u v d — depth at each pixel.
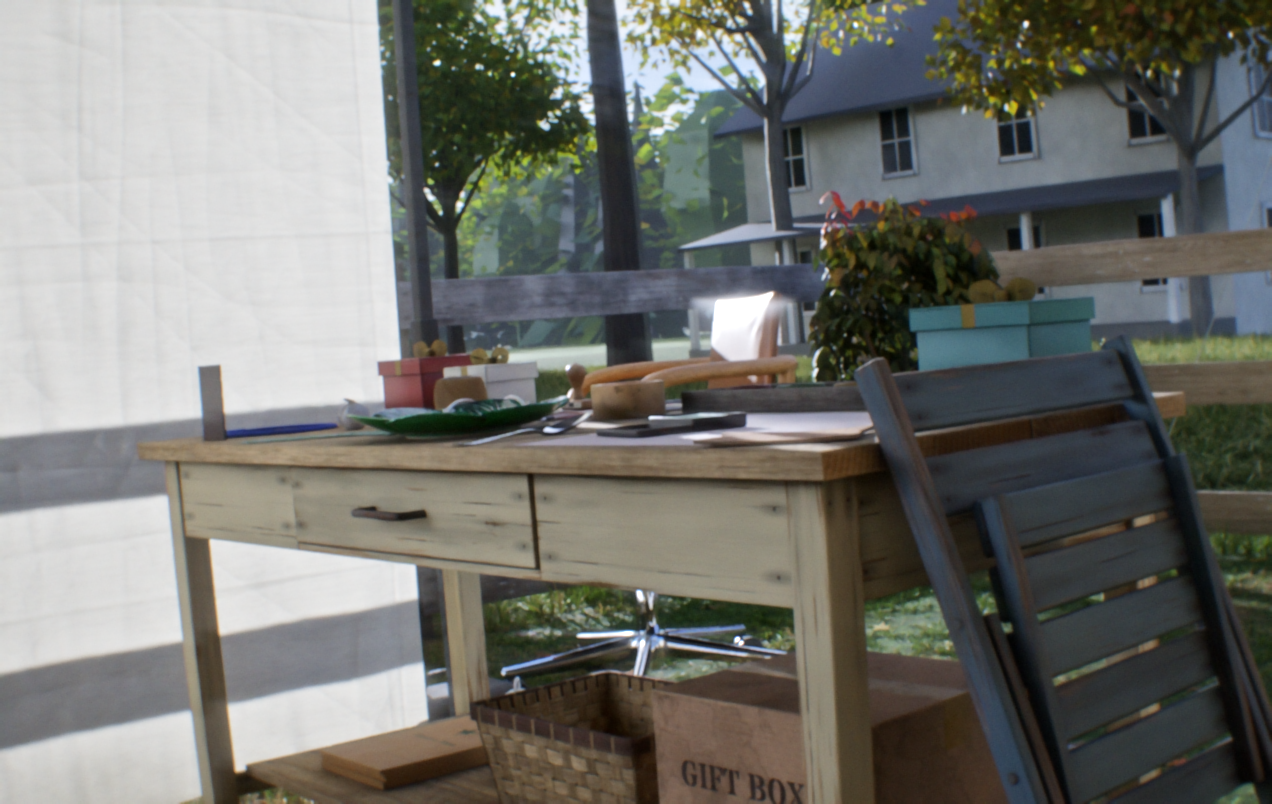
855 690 1.531
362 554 2.163
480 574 4.942
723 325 4.054
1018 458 1.585
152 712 2.990
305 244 3.228
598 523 1.770
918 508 1.470
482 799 2.374
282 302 3.196
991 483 1.543
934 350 1.896
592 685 2.464
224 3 3.103
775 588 1.570
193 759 3.045
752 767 1.849
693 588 1.661
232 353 3.122
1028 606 1.447
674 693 1.945
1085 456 1.656
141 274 2.990
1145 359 17.194
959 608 1.442
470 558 1.959
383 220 3.336
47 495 2.865
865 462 1.493
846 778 1.523
